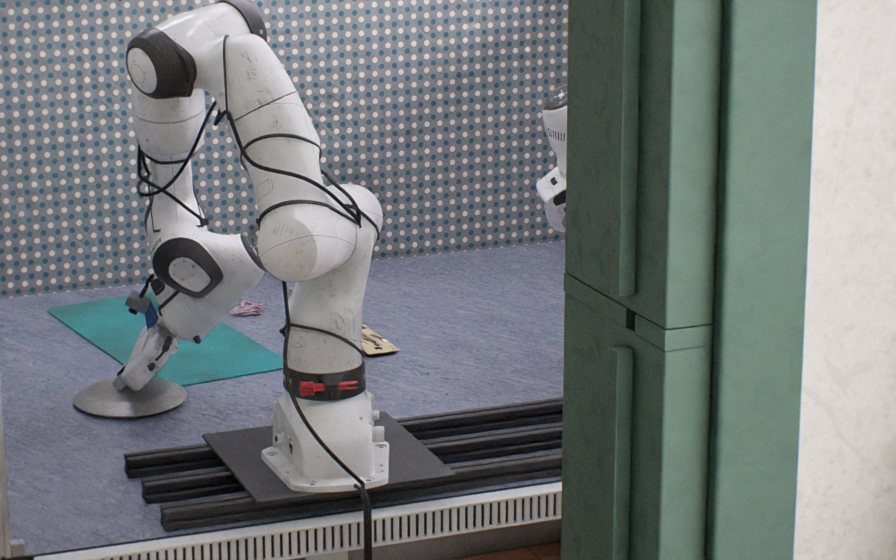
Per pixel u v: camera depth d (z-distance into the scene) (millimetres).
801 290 1319
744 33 1262
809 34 1278
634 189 1324
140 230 4036
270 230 2842
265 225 2855
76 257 4004
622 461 1367
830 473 1377
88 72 3930
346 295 2951
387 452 3002
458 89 4200
